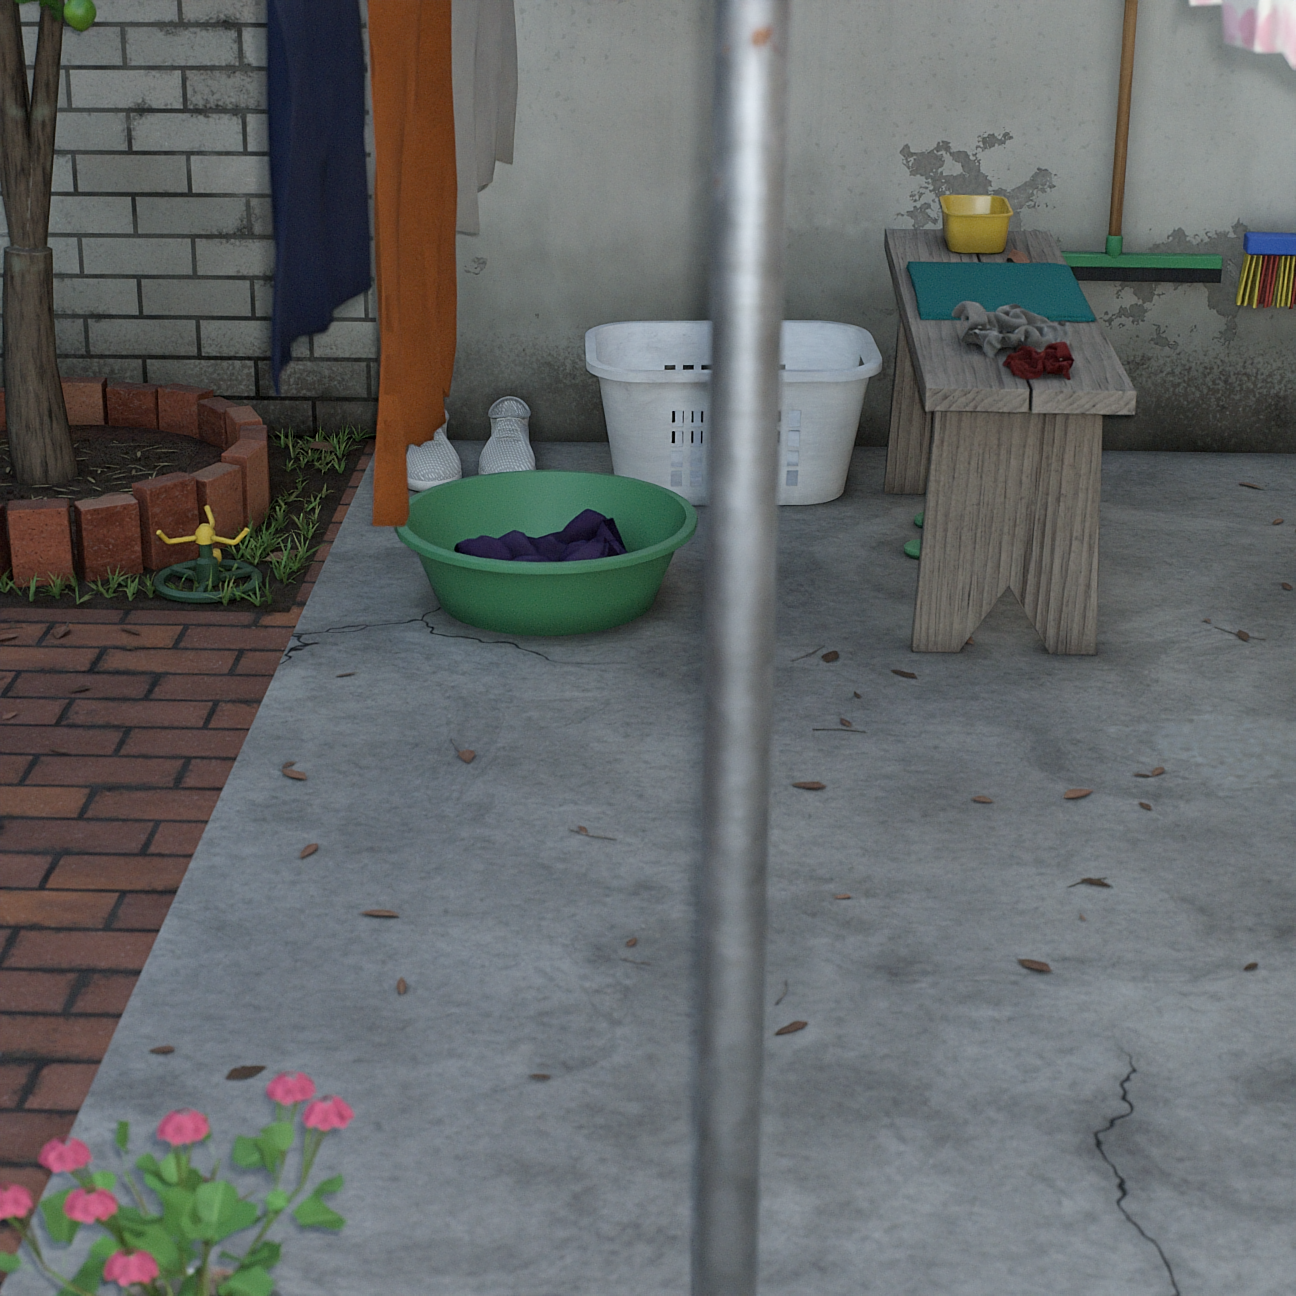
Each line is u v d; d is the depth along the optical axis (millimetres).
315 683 3706
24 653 3809
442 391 3527
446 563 3860
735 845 1743
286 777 3398
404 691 3680
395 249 2907
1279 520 4417
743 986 1785
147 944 2959
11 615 3958
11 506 4030
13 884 3099
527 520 4196
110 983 2872
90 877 3119
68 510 4039
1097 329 3865
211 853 3183
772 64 1549
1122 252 4640
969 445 3711
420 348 3106
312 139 2310
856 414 4438
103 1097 2646
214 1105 2633
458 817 3286
